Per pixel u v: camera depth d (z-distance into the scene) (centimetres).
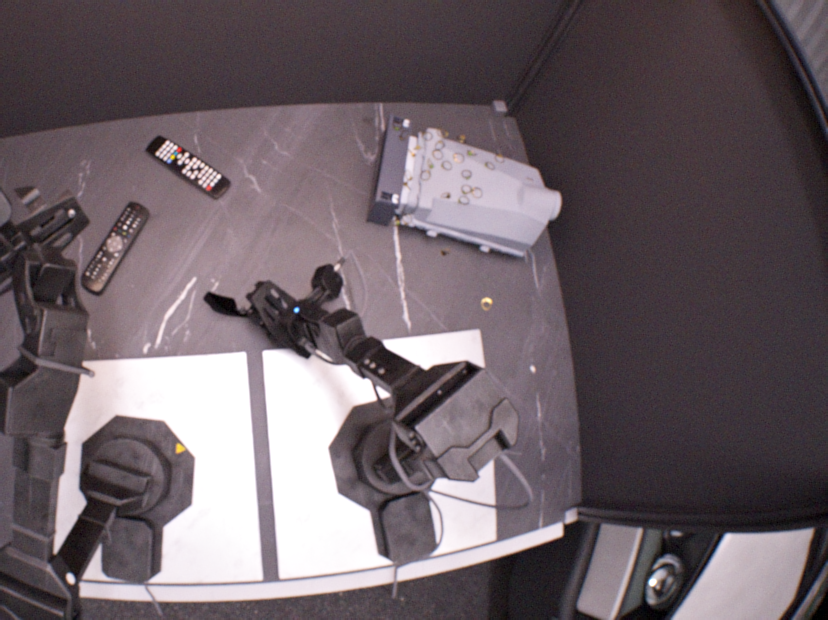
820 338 25.3
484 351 93.4
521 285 97.0
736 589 43.9
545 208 83.8
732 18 33.7
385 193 92.8
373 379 59.7
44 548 42.8
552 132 92.8
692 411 53.0
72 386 43.4
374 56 93.8
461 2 77.7
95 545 59.8
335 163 105.0
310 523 83.6
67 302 47.2
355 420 87.9
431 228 95.6
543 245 99.4
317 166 104.8
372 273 98.2
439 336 92.7
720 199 46.3
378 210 95.5
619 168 71.6
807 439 25.0
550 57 85.8
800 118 25.7
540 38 84.6
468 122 108.1
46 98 97.6
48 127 107.6
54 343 41.8
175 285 98.1
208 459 87.3
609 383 78.0
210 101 105.8
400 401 51.2
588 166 81.5
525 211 86.7
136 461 79.5
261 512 86.0
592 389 83.9
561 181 92.2
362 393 90.1
